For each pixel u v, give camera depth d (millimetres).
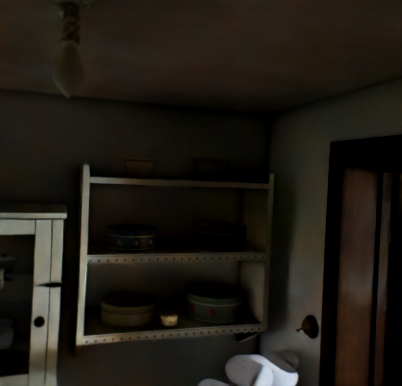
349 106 1474
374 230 1520
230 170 1993
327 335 1540
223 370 2030
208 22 853
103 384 1870
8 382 1393
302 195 1741
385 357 1557
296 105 1761
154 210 1897
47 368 1425
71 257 1805
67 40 709
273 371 1451
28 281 1638
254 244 1869
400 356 1538
